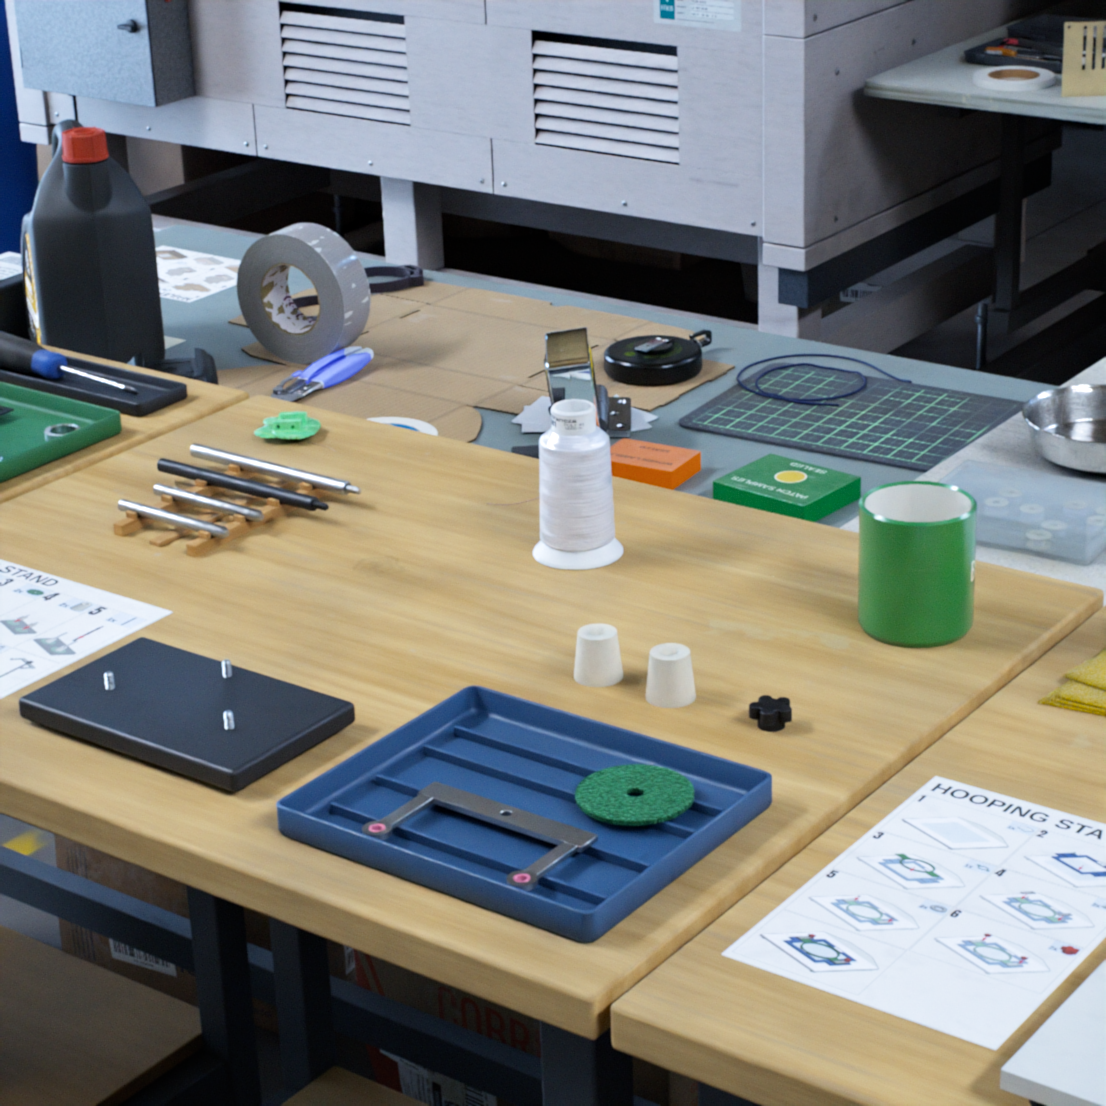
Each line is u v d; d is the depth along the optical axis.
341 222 5.874
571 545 1.921
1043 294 4.503
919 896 1.466
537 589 1.892
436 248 4.787
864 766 1.616
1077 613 1.825
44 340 2.708
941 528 1.738
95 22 4.788
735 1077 1.336
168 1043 2.561
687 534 1.980
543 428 2.552
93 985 2.666
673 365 2.650
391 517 2.034
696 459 2.425
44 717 1.694
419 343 2.818
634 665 1.765
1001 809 1.557
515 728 1.676
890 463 2.428
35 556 1.985
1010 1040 1.330
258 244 2.737
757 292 5.453
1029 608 1.830
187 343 2.857
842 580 1.888
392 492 2.085
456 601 1.877
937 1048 1.326
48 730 1.704
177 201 5.408
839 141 4.149
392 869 1.505
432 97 4.503
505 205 5.514
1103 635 1.784
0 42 5.297
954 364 5.082
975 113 4.522
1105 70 3.927
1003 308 4.427
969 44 4.327
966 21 4.422
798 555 1.934
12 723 1.715
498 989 1.424
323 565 1.948
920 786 1.589
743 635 1.805
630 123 4.265
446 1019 2.695
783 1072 1.315
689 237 5.249
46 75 4.918
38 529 2.037
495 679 1.752
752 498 2.325
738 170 4.166
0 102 5.337
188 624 1.855
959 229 4.573
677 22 4.140
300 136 4.724
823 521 2.309
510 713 1.682
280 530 2.017
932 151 4.419
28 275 2.762
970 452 2.235
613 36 4.225
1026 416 2.201
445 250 5.964
